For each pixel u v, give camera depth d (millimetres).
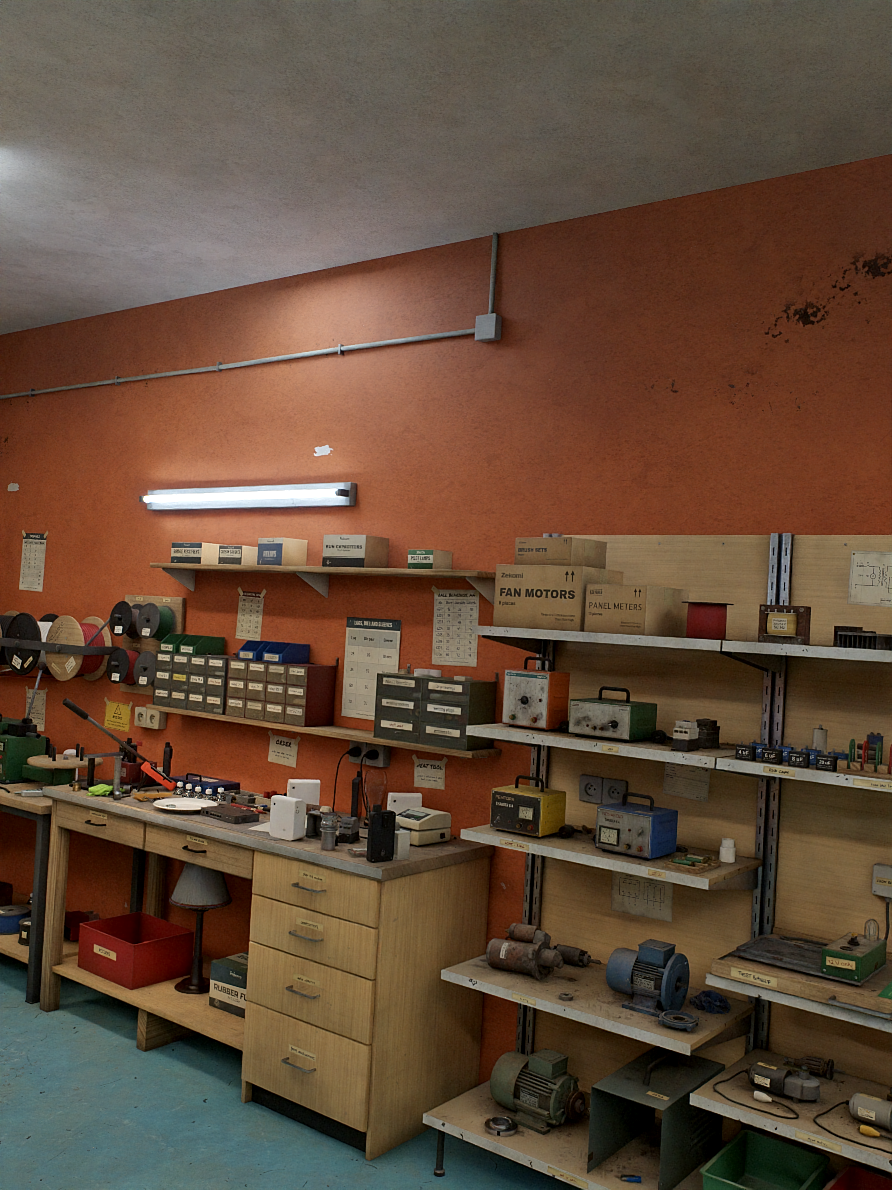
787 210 3272
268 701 4267
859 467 3108
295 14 2540
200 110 3063
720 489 3358
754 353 3313
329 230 3978
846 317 3151
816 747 2853
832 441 3158
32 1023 4248
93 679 5165
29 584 5598
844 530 3125
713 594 3320
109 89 2967
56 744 5390
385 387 4203
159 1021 4084
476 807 3851
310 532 4408
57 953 4391
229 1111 3603
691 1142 2992
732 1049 3215
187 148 3326
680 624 3212
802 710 3139
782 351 3261
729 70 2685
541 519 3745
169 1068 3908
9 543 5730
